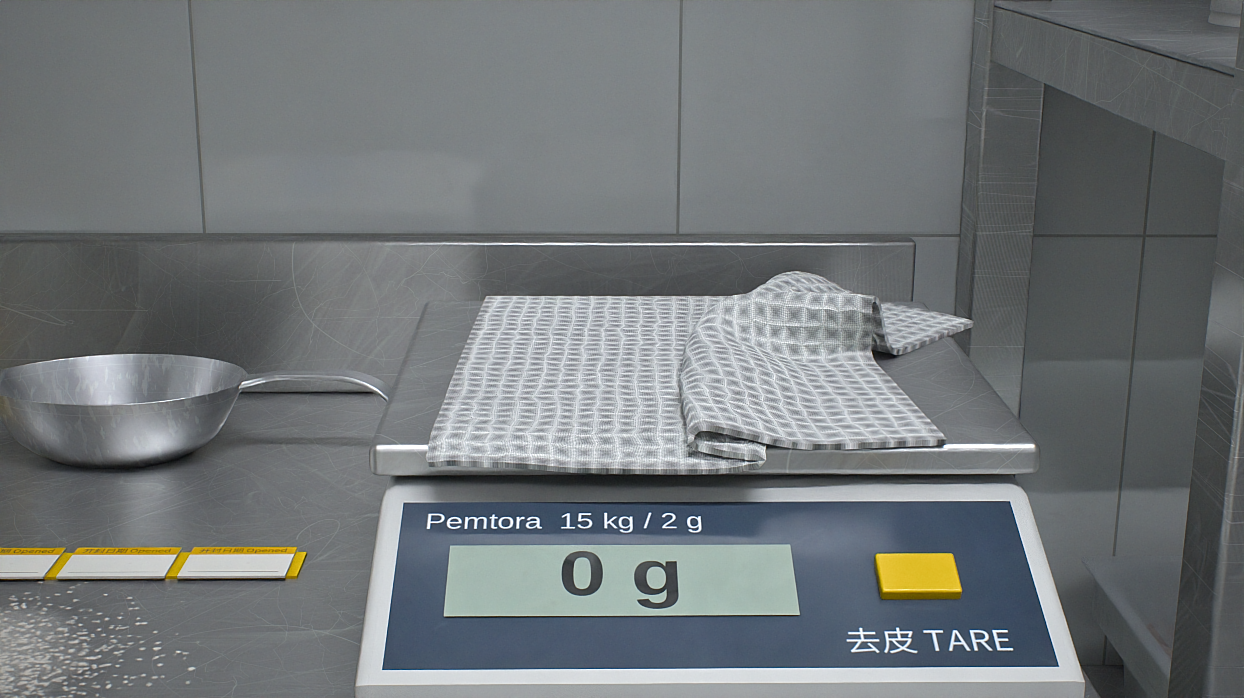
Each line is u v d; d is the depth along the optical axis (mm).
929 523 630
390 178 1016
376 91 1001
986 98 971
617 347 768
